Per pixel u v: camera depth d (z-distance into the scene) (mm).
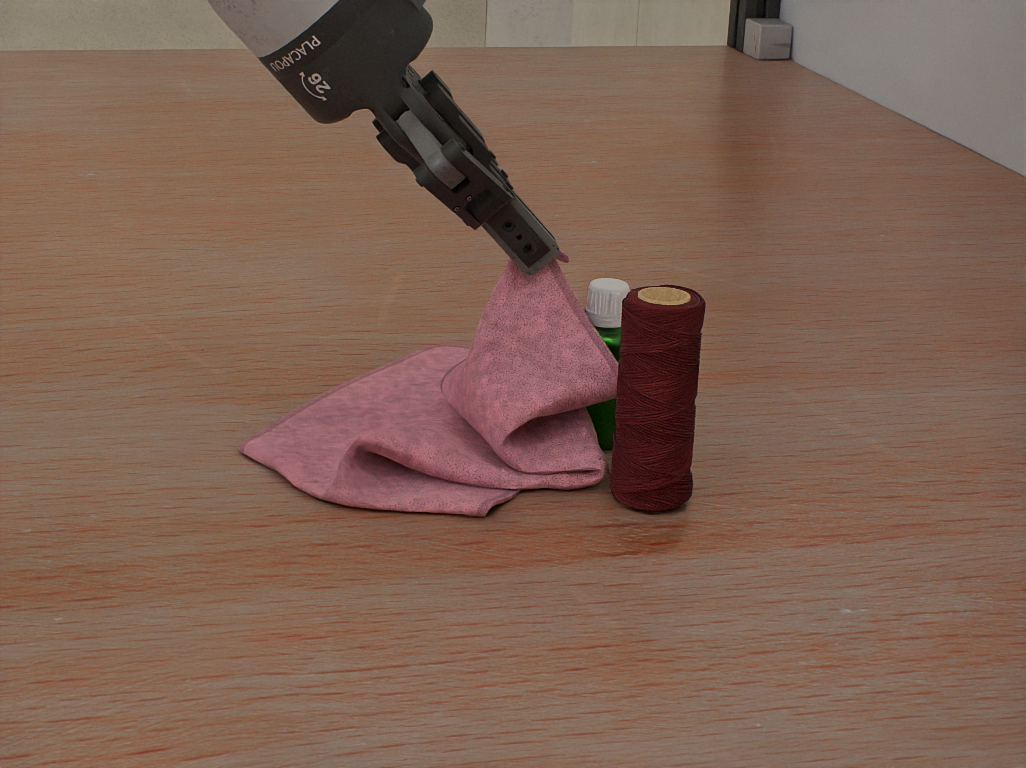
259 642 847
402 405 1107
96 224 1413
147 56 1959
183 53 1981
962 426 1124
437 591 900
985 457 1082
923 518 1002
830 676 843
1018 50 1672
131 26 3503
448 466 998
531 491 1010
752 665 849
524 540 955
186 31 3531
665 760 773
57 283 1285
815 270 1393
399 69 955
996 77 1708
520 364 1020
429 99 981
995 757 787
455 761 765
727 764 773
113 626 854
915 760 782
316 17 938
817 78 2015
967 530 991
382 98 957
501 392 1012
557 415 1037
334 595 891
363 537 949
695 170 1640
